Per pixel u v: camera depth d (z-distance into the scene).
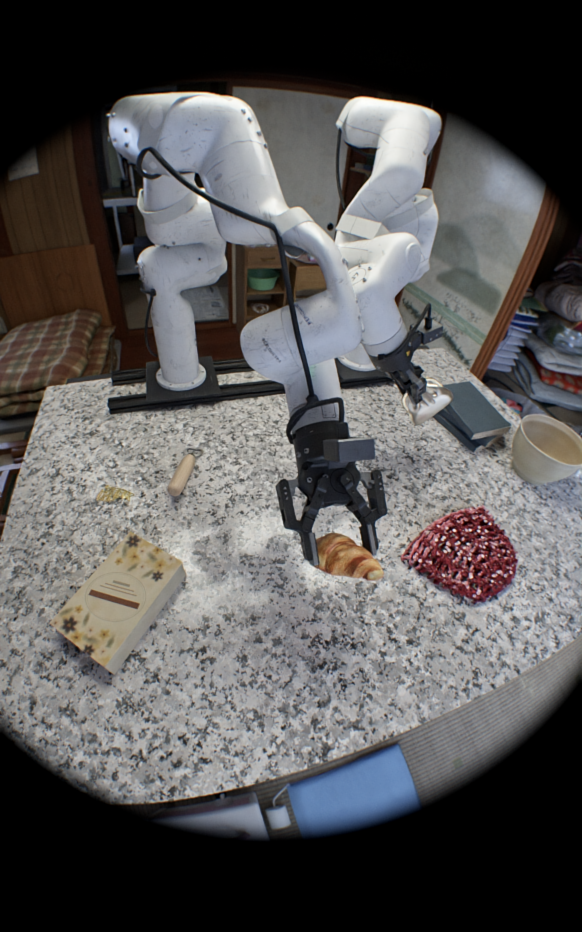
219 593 0.522
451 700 0.424
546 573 0.563
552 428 0.727
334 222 2.533
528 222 1.365
